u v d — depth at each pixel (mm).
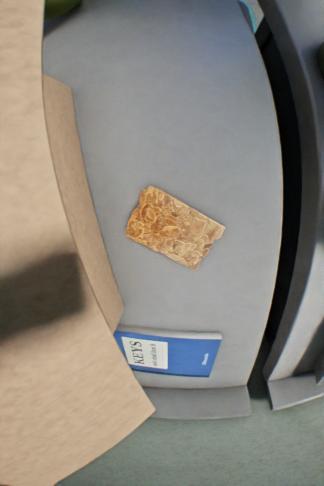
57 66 107
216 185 137
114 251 175
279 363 217
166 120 123
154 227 154
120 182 147
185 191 143
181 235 153
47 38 90
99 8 75
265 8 65
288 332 192
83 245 136
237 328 193
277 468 96
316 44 62
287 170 217
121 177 146
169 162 136
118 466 147
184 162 134
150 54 100
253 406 223
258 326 188
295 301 181
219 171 133
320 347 196
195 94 111
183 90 111
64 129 113
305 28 56
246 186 133
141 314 203
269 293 169
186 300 185
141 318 206
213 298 180
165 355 214
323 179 117
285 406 184
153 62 103
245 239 151
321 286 156
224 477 111
